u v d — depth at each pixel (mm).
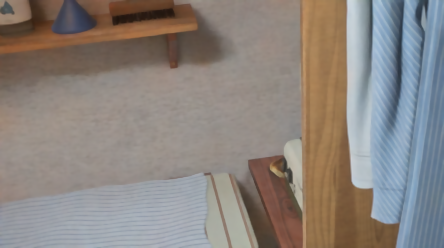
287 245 1330
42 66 1462
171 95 1552
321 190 1024
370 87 817
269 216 1438
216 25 1481
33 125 1532
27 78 1470
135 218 1450
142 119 1572
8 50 1269
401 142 748
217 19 1474
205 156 1655
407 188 769
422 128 729
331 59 910
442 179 777
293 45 1539
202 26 1477
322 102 943
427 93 707
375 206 816
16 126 1526
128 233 1399
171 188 1557
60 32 1300
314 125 960
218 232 1377
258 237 1820
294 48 1543
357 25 760
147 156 1627
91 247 1363
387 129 745
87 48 1458
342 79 929
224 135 1633
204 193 1522
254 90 1583
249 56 1534
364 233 1085
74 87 1500
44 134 1548
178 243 1351
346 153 996
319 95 936
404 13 664
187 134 1614
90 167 1615
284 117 1636
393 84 709
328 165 1002
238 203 1474
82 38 1282
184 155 1643
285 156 1438
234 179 1577
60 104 1516
